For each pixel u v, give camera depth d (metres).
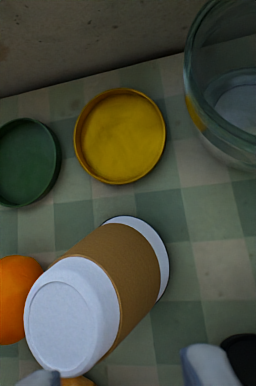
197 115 0.236
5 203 0.260
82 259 0.143
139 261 0.164
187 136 0.234
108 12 0.205
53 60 0.264
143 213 0.229
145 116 0.249
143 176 0.225
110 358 0.208
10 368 0.229
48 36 0.225
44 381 0.077
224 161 0.220
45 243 0.248
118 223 0.197
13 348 0.232
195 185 0.222
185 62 0.252
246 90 0.229
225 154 0.221
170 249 0.215
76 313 0.123
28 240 0.254
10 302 0.195
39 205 0.260
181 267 0.210
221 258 0.203
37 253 0.248
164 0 0.200
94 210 0.242
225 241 0.205
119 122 0.255
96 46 0.250
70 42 0.238
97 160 0.252
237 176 0.214
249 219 0.204
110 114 0.260
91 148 0.257
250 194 0.208
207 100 0.237
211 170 0.221
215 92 0.237
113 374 0.205
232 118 0.227
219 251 0.205
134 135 0.247
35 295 0.132
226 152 0.221
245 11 0.226
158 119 0.244
